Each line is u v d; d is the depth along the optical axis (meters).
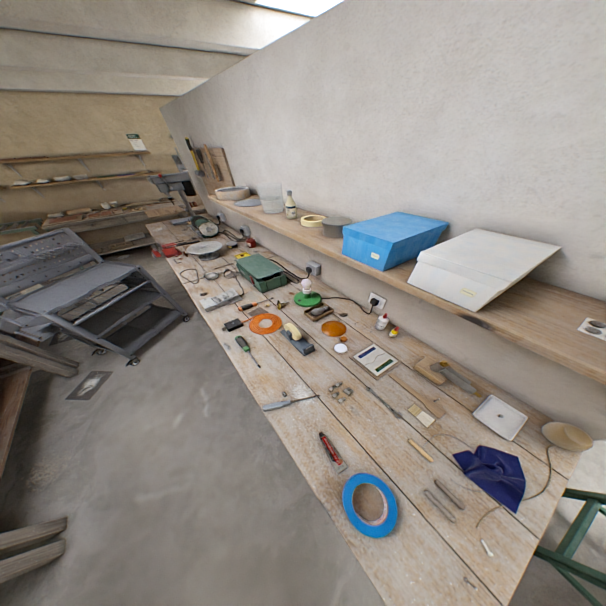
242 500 1.079
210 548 0.956
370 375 0.769
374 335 0.919
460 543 0.450
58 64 1.656
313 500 1.068
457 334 0.726
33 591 0.883
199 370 1.700
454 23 0.363
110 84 2.429
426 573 0.421
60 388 1.623
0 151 2.423
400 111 0.493
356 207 0.754
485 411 0.654
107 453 1.268
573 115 0.326
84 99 2.484
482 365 0.719
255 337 0.937
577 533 0.803
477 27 0.348
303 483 1.122
